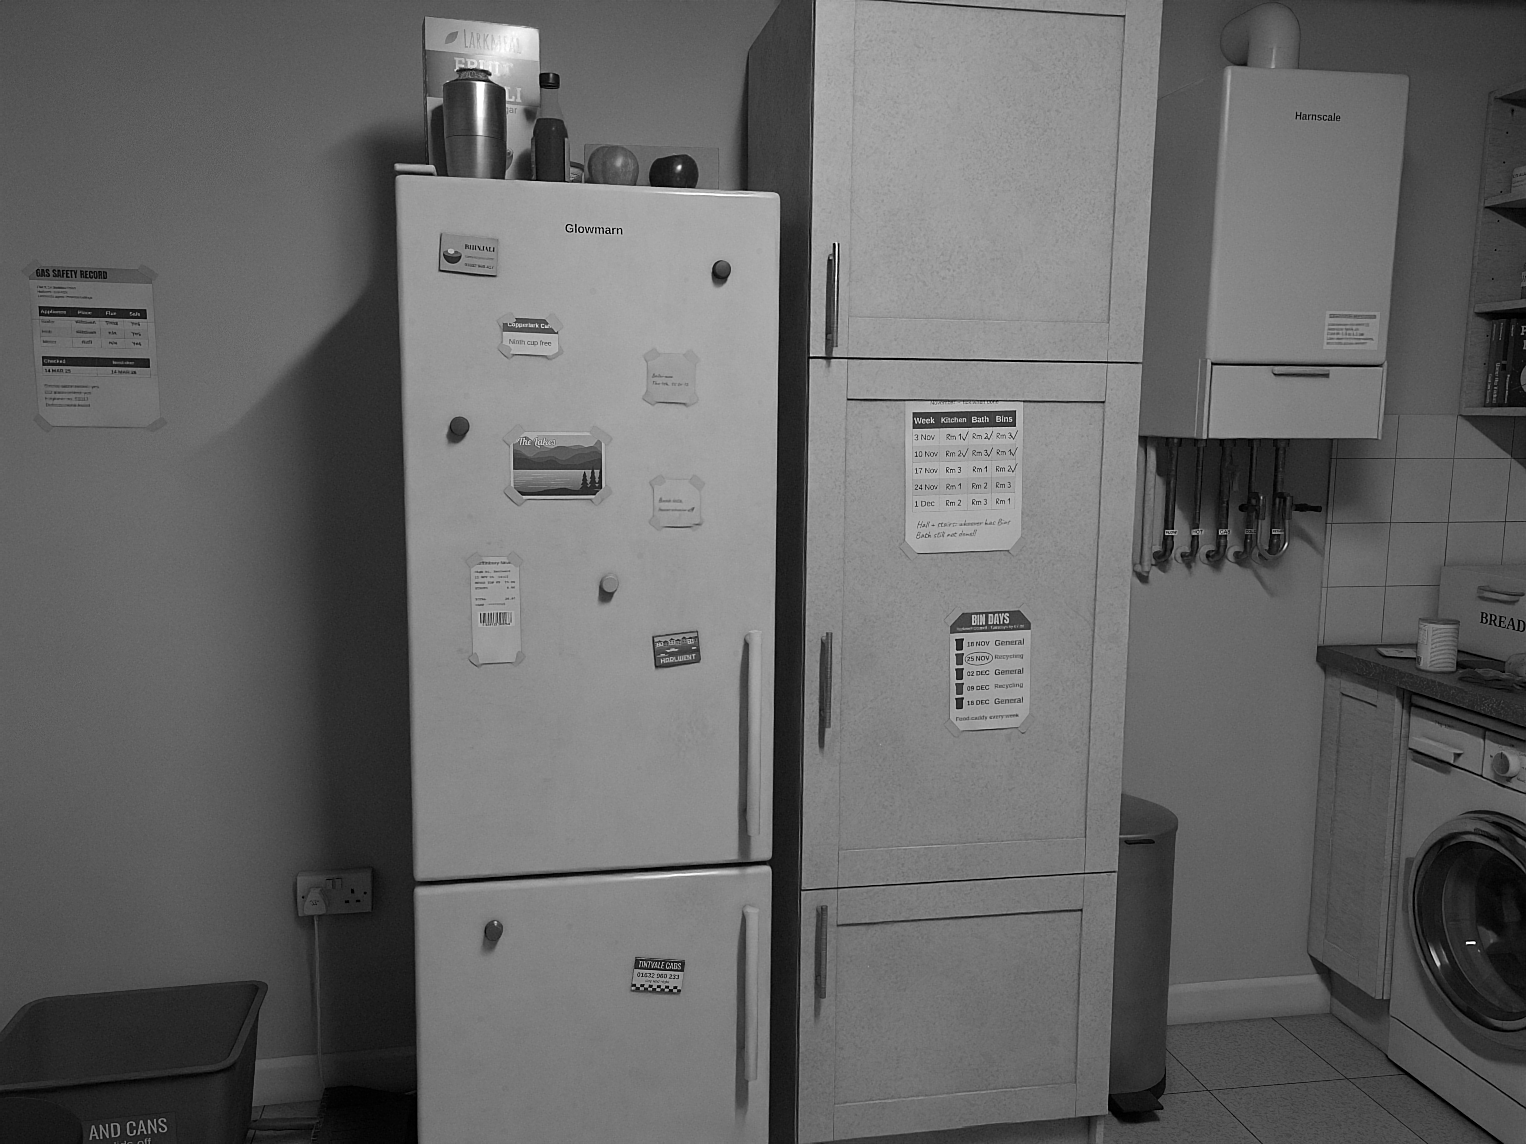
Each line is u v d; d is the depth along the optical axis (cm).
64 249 243.1
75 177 241.9
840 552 217.1
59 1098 226.8
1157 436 278.2
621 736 211.0
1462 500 305.6
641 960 216.1
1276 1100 276.1
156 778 258.6
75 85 240.0
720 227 203.3
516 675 206.4
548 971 213.9
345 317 253.9
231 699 259.3
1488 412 293.9
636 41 257.5
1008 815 230.0
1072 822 232.6
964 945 231.7
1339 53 286.0
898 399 216.1
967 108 211.9
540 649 206.6
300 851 265.8
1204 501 294.1
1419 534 304.7
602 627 208.0
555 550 205.0
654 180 211.1
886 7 207.3
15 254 241.7
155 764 258.2
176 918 262.9
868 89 208.5
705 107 261.7
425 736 204.9
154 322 247.6
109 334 246.2
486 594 203.7
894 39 208.2
